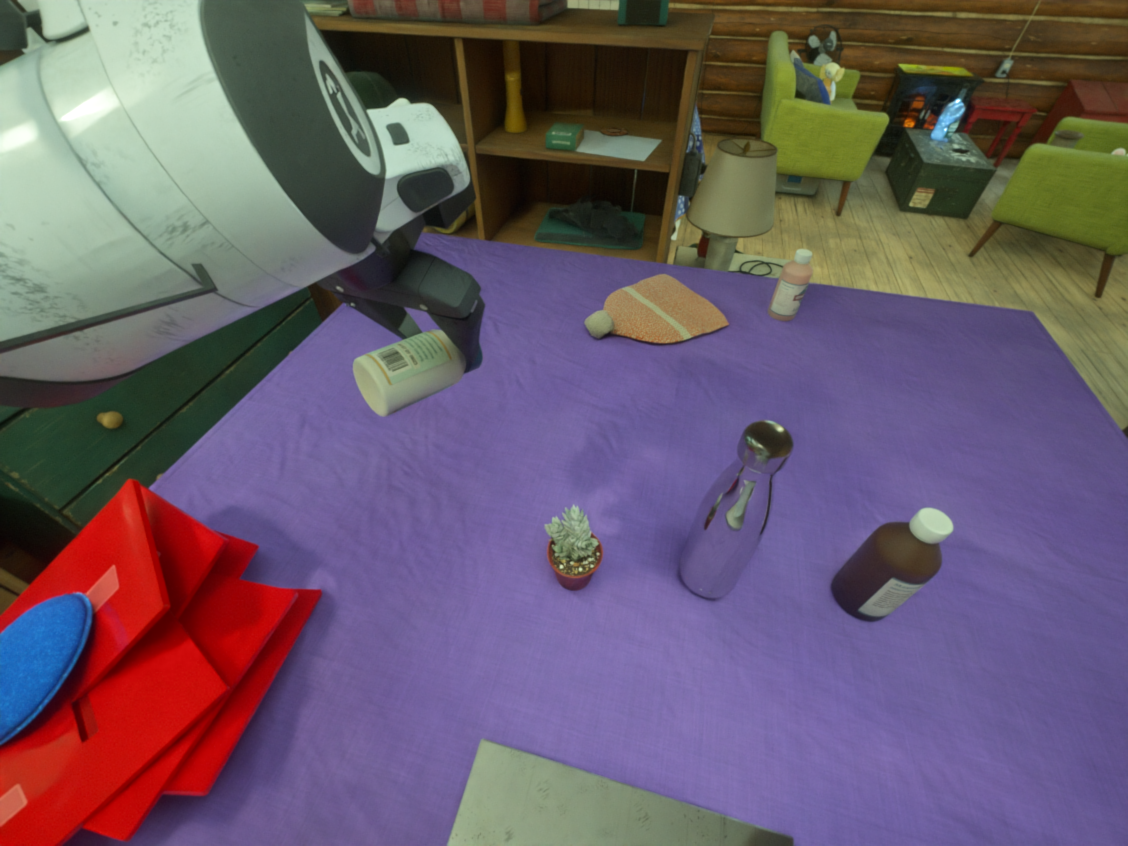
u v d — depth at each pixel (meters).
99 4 0.139
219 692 0.425
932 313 1.001
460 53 1.064
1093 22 3.548
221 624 0.491
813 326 0.966
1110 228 2.438
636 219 1.487
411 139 0.281
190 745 0.410
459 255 1.161
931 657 0.532
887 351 0.911
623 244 1.366
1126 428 1.626
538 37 0.997
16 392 0.174
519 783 0.440
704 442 0.749
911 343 0.929
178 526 0.515
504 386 0.836
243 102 0.142
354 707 0.494
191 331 0.189
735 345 0.921
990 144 4.155
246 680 0.475
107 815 0.374
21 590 0.864
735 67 4.262
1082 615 0.565
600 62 1.292
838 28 3.827
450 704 0.497
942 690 0.509
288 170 0.153
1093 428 0.775
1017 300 2.603
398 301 0.355
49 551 1.229
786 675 0.518
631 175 1.469
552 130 1.172
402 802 0.441
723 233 1.187
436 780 0.453
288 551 0.616
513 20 1.018
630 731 0.481
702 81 4.363
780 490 0.687
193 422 1.239
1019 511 0.665
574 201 1.569
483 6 1.012
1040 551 0.622
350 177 0.173
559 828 0.418
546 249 1.185
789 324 0.970
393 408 0.408
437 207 0.347
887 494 0.683
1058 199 2.514
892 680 0.515
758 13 3.972
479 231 1.353
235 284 0.173
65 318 0.160
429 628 0.550
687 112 1.031
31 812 0.370
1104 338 2.368
